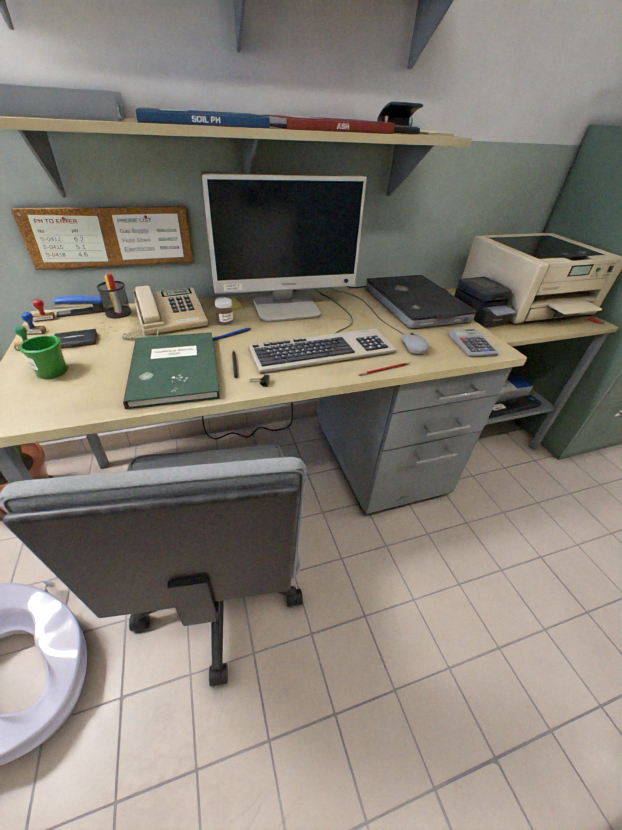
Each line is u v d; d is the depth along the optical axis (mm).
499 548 1446
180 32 991
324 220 1176
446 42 1182
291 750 963
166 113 876
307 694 1057
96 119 844
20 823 845
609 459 1862
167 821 858
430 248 1616
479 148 1417
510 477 1736
